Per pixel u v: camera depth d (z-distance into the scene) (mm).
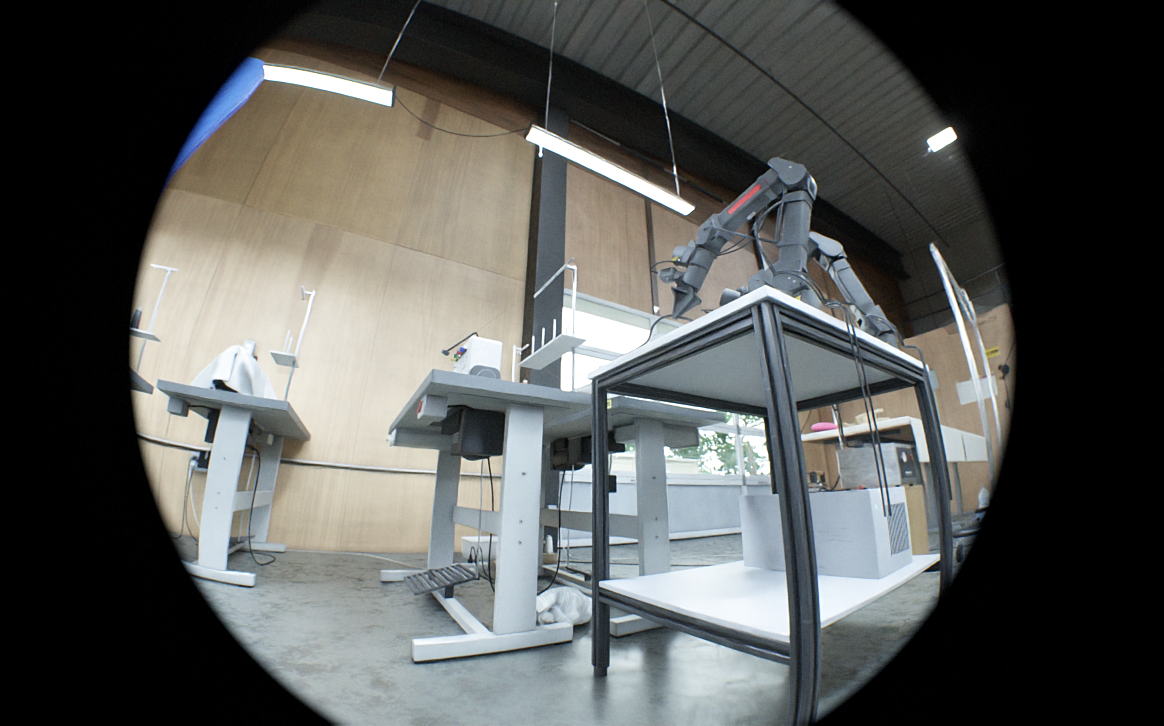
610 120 4796
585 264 4274
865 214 8682
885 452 1986
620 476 3610
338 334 2779
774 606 649
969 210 8384
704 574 977
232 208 2599
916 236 9756
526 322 3552
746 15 4174
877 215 8689
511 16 4033
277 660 719
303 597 1286
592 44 4500
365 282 2995
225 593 1104
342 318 2827
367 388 2777
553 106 4473
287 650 797
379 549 2495
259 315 2527
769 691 710
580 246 4319
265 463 2185
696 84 5153
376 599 1393
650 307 4605
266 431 2089
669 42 4551
